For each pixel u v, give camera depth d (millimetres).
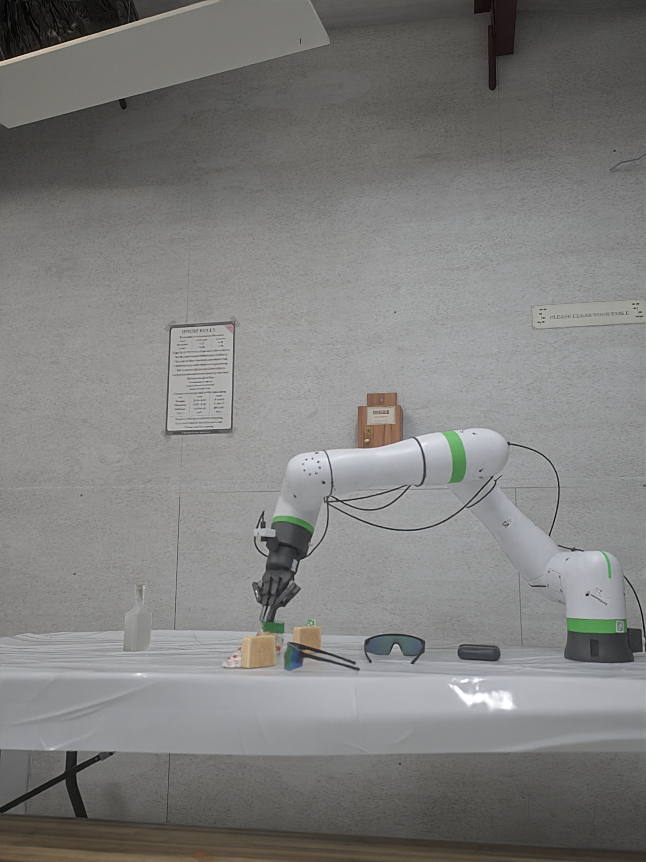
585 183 2660
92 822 1507
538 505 2494
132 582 2735
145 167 3044
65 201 3093
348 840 1416
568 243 2633
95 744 1391
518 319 2621
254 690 1366
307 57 2983
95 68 2297
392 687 1337
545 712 1260
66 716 1412
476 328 2645
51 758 2677
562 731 1255
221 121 3010
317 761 2490
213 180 2969
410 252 2746
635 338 2528
